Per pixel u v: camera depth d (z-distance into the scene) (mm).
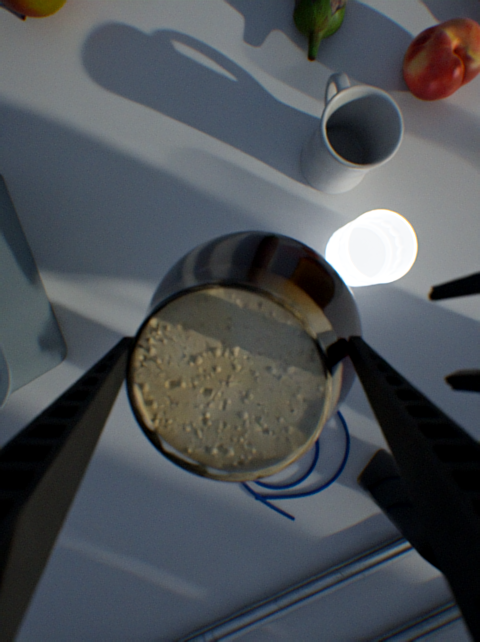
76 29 606
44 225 604
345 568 612
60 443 108
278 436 164
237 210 619
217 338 160
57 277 606
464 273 638
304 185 625
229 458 169
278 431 163
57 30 604
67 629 609
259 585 624
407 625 629
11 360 378
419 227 634
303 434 162
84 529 609
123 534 612
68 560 608
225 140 618
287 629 626
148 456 614
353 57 628
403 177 633
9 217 552
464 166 638
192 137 615
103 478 611
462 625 641
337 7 576
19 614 85
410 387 134
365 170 524
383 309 632
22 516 86
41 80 603
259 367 159
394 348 633
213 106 617
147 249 612
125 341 172
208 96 616
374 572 613
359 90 509
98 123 608
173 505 616
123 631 613
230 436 167
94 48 607
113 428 611
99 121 608
